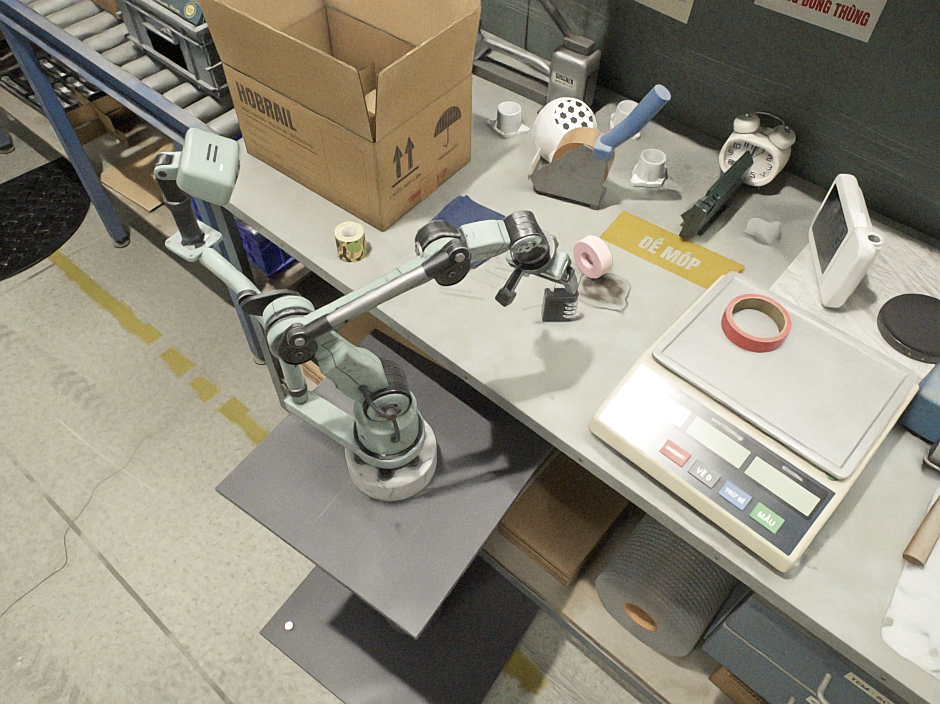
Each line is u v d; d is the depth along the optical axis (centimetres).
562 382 112.2
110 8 173.1
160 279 240.0
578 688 166.0
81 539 186.1
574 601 160.8
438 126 128.6
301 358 85.2
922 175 127.6
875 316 120.7
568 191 134.8
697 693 150.0
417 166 129.6
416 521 112.4
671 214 135.4
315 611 174.1
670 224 133.8
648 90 153.6
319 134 124.2
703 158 145.3
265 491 115.2
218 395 212.8
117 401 211.2
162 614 175.0
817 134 135.4
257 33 115.0
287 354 83.8
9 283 238.1
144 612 175.3
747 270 127.0
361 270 126.0
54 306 232.5
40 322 228.5
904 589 93.6
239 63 125.5
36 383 214.7
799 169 141.8
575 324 119.2
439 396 126.4
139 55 168.6
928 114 121.2
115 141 244.0
